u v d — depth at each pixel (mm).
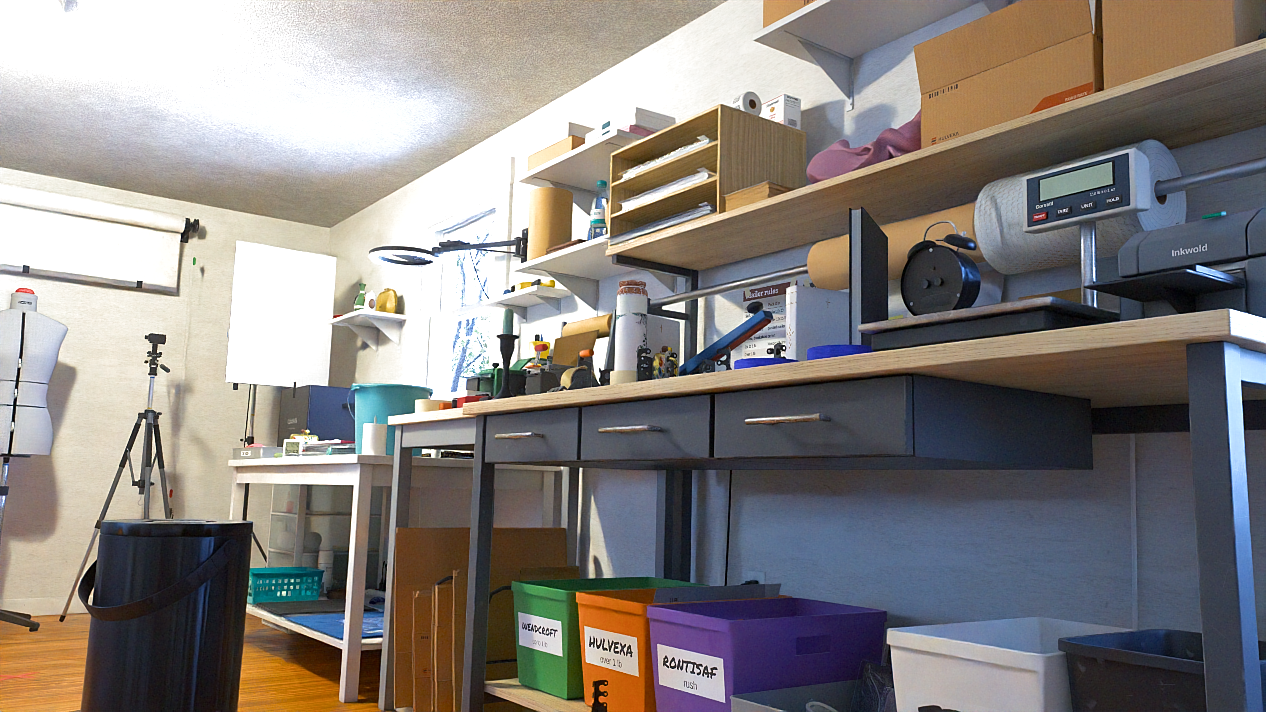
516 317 3965
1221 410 1111
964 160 1985
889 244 2141
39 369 4547
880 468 2032
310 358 5016
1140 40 1657
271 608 3833
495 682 2481
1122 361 1300
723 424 1778
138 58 3635
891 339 1517
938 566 2255
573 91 3776
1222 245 1269
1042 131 1824
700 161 2639
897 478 2370
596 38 3350
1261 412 1690
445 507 4309
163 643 1672
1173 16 1617
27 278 4985
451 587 2788
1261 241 1233
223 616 1741
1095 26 1741
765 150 2586
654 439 1938
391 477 3204
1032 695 1355
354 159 4659
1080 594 1986
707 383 1775
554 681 2330
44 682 3290
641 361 2015
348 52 3518
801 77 2774
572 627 2296
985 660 1408
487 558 2492
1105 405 1866
